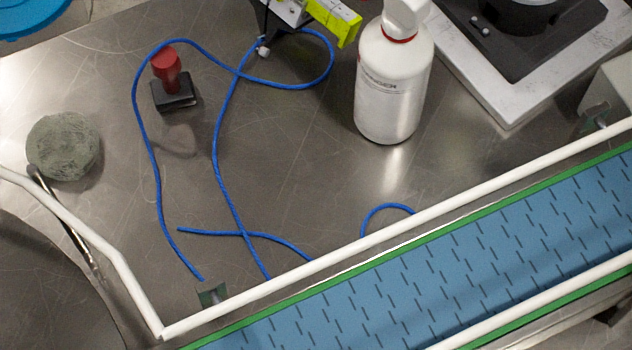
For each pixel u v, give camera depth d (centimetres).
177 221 99.3
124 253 97.9
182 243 98.4
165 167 101.7
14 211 99.6
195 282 96.7
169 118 104.0
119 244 98.3
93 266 97.3
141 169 101.6
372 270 83.8
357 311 82.3
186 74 103.7
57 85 105.5
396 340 81.3
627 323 95.5
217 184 101.0
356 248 77.8
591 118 82.5
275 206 100.1
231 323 81.9
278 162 102.1
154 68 97.3
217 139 103.1
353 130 103.7
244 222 99.3
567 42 104.7
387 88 91.6
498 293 83.1
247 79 106.0
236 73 105.0
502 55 103.7
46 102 104.6
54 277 83.5
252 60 107.0
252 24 108.8
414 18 83.0
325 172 101.7
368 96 94.8
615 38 106.5
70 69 106.3
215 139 102.6
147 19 109.0
